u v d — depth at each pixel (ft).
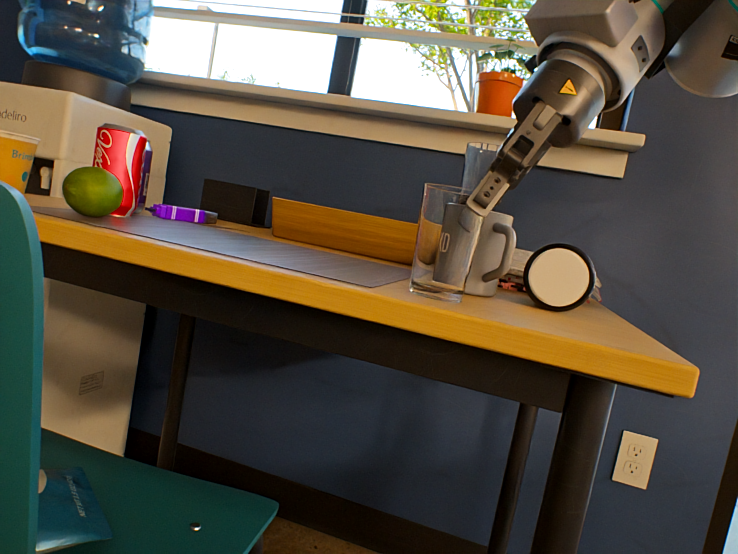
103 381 4.160
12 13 4.967
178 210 2.781
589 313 2.091
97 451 2.204
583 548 3.832
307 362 4.336
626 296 3.678
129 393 4.494
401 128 3.994
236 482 4.551
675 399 3.627
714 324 3.543
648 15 1.540
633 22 1.502
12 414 0.718
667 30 1.578
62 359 3.717
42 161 3.885
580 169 3.676
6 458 0.731
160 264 1.640
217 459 4.590
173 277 1.827
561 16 1.547
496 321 1.388
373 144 4.104
